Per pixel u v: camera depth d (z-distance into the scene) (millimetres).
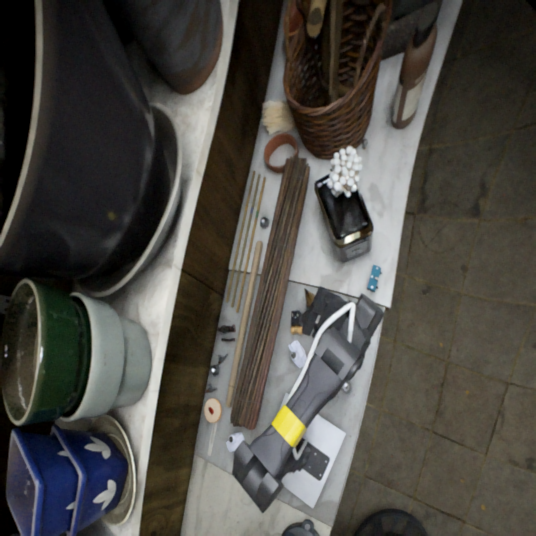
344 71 708
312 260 846
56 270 267
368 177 731
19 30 257
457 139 1264
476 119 1228
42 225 203
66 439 335
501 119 1186
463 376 1320
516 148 1165
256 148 913
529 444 1178
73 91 167
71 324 253
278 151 872
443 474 1397
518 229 1167
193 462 1117
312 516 891
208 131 333
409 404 1493
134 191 259
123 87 205
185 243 368
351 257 759
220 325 1029
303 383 471
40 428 521
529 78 1145
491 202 1209
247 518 1011
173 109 356
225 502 1053
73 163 188
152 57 294
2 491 466
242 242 964
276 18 819
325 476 850
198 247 823
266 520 975
